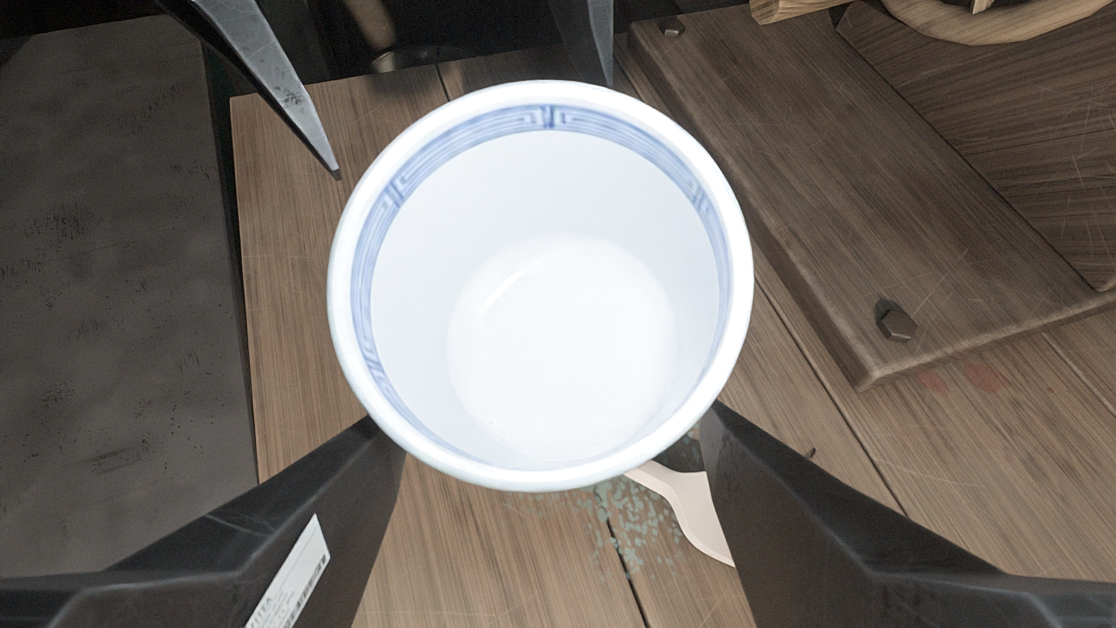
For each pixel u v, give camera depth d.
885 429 0.282
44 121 0.449
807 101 0.380
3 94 0.463
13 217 0.398
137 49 0.501
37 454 0.313
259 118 0.382
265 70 0.125
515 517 0.253
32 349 0.346
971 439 0.282
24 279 0.372
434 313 0.147
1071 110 0.293
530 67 0.423
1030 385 0.299
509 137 0.114
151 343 0.351
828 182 0.340
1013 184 0.329
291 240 0.329
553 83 0.102
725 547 0.244
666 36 0.412
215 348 0.351
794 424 0.282
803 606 0.085
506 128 0.111
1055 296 0.302
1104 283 0.299
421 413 0.109
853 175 0.344
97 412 0.327
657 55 0.400
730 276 0.094
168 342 0.352
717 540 0.246
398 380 0.110
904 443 0.279
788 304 0.320
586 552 0.247
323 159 0.132
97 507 0.300
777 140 0.358
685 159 0.098
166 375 0.340
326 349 0.293
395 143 0.102
